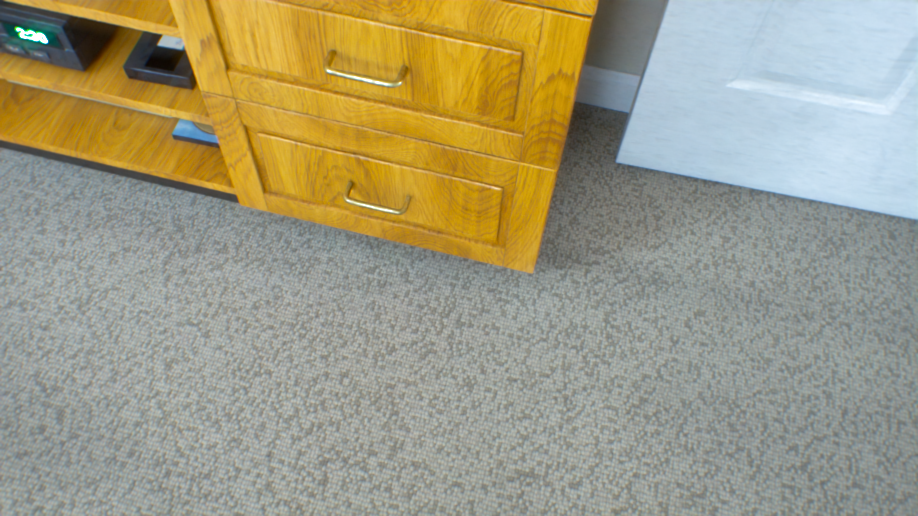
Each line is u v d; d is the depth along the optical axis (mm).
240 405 1169
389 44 888
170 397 1171
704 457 1158
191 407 1164
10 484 1094
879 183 1336
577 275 1315
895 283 1334
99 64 1171
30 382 1174
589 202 1397
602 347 1246
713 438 1174
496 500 1111
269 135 1095
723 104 1260
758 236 1374
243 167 1171
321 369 1205
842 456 1168
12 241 1303
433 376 1207
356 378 1200
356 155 1083
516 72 876
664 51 1195
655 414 1190
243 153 1140
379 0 835
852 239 1379
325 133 1052
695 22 1139
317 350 1222
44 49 1128
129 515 1079
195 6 911
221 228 1334
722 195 1419
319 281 1288
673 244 1357
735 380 1226
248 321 1243
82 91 1148
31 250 1295
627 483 1132
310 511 1092
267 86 1000
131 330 1226
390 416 1170
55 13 1090
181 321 1238
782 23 1112
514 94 906
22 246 1298
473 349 1235
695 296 1304
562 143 953
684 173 1419
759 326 1279
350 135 1042
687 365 1236
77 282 1267
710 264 1339
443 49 874
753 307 1297
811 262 1350
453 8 819
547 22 804
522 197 1063
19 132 1308
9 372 1181
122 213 1342
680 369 1232
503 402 1190
